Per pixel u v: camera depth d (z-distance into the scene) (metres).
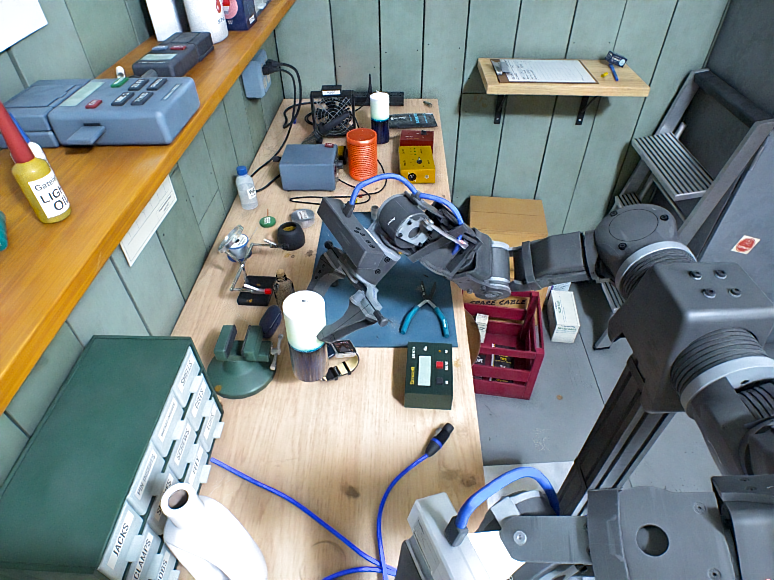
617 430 0.716
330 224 0.616
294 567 0.629
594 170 1.999
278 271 0.914
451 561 0.291
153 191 0.479
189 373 0.671
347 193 1.303
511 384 1.828
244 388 0.821
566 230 2.212
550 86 1.502
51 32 0.595
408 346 0.848
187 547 0.466
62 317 0.349
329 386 0.842
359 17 1.625
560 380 1.941
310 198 1.286
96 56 0.693
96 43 0.691
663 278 0.538
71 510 0.495
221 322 0.956
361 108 1.721
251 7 0.859
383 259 0.639
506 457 1.700
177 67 0.653
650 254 0.608
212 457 0.745
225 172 1.228
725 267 0.548
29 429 0.572
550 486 0.347
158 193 0.875
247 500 0.695
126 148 0.516
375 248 0.575
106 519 0.489
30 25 0.554
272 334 0.916
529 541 0.313
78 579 0.465
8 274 0.364
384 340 0.915
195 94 0.572
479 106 1.825
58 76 0.611
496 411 1.839
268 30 0.877
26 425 0.567
